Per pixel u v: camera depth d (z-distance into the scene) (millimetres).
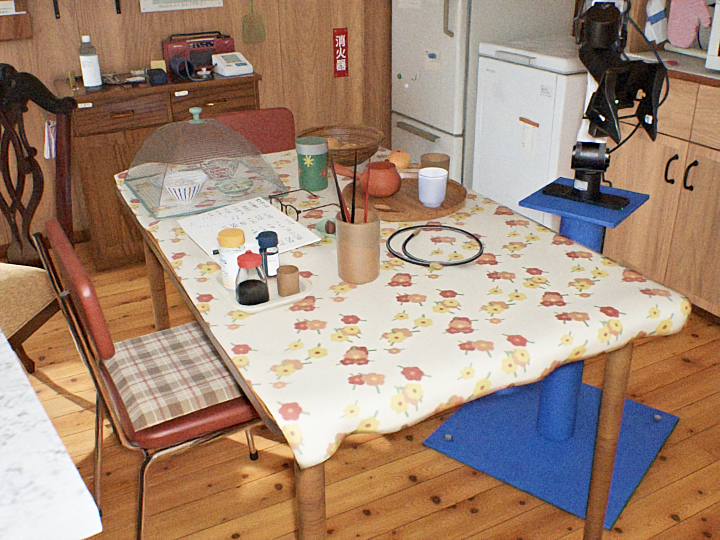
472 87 3248
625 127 2672
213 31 3179
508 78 2986
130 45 3103
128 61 3125
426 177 1620
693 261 2523
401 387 1020
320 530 1124
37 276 1938
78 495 636
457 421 2062
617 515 1715
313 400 983
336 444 973
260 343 1142
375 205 1649
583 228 1699
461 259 1418
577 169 1677
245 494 1823
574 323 1166
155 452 1329
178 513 1764
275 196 1754
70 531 616
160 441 1326
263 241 1304
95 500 1727
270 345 1136
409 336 1154
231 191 1707
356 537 1687
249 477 1880
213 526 1724
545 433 1982
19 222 3170
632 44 2725
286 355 1109
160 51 3172
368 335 1159
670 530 1681
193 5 3156
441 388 1036
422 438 2015
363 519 1739
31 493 638
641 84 1211
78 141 2779
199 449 1985
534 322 1177
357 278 1317
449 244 1486
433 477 1870
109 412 1274
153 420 1324
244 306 1217
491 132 3170
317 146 1746
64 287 2000
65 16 2938
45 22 2912
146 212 1683
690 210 2488
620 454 1915
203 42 3097
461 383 1051
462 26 3101
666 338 2475
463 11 3075
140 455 1964
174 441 1341
